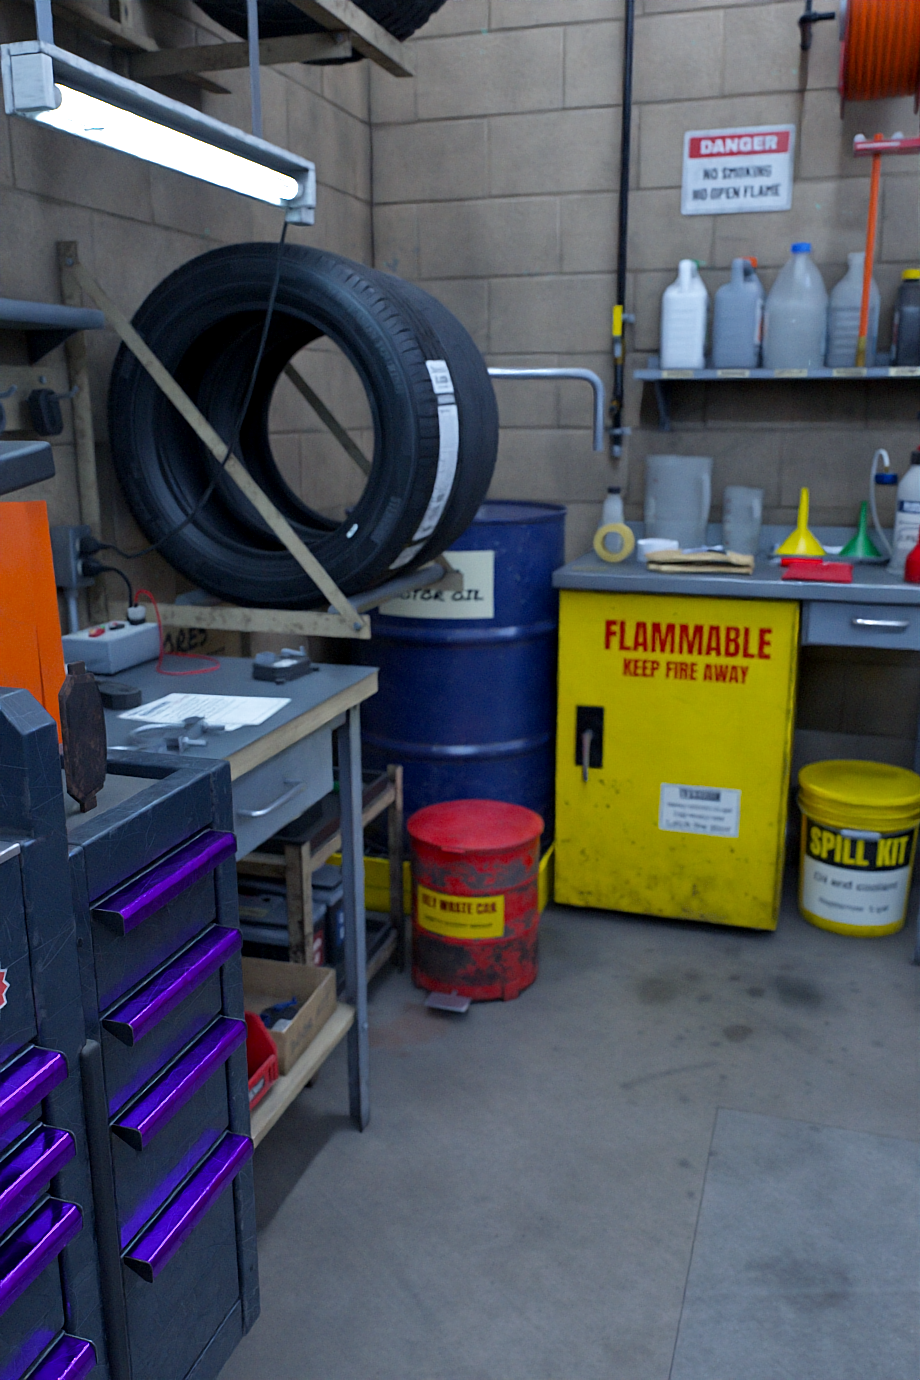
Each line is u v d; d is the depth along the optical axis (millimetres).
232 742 1505
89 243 2043
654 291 3042
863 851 2785
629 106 2910
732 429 3067
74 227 2001
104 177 2070
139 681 1837
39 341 1908
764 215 2917
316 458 2997
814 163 2855
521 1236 1834
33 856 697
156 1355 926
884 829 2756
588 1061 2321
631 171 2989
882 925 2844
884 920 2841
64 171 1965
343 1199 1920
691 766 2773
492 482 3300
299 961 2168
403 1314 1677
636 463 3163
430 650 2809
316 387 2966
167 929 894
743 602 2642
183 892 913
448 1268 1766
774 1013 2501
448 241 3176
